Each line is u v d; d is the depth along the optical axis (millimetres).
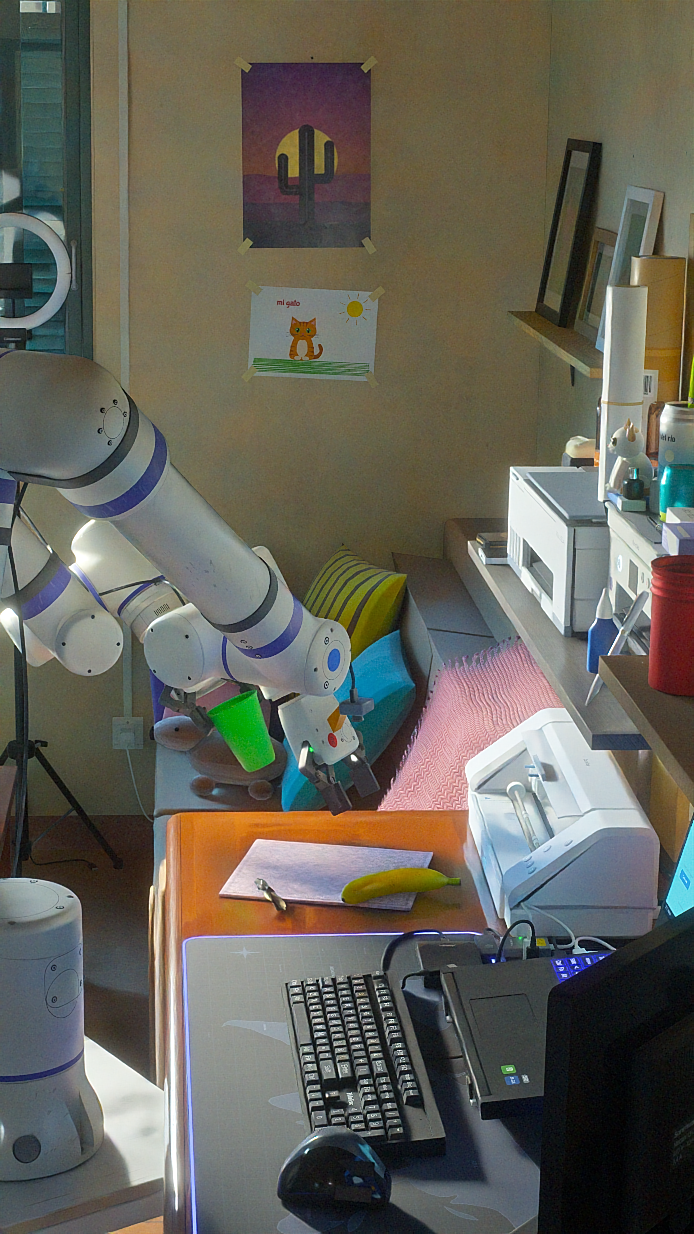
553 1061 1743
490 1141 2312
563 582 2700
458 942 2810
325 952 2809
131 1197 2341
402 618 4673
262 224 5089
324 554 5292
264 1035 2561
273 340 5156
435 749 3740
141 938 4856
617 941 2871
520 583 3019
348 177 5079
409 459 5253
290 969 2753
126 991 4571
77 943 2363
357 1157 2164
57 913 2336
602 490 2758
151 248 5085
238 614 2657
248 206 5077
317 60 5012
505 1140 2315
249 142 5042
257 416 5199
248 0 4968
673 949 1850
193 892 3020
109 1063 2633
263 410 5196
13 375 2352
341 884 3045
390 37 5013
